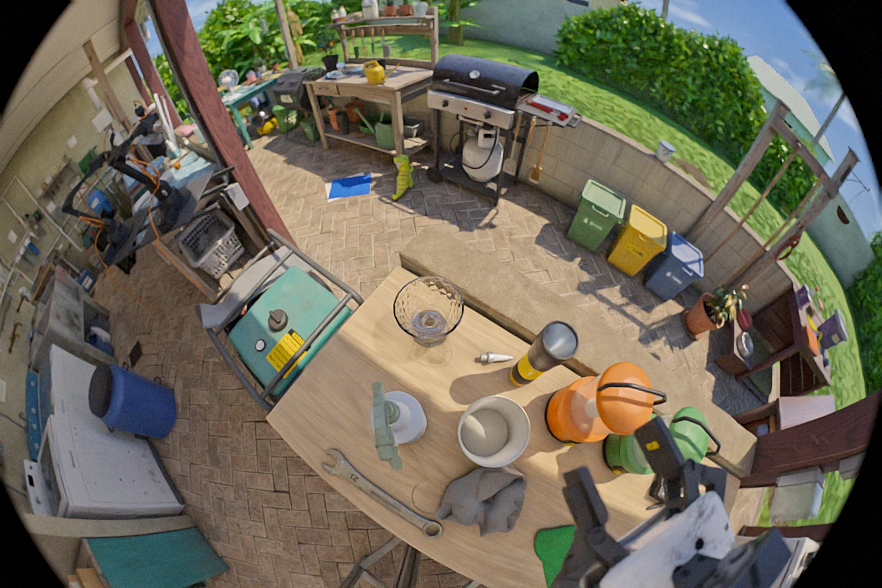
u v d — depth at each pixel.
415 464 0.430
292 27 4.340
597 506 0.103
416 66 1.753
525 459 0.424
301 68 2.069
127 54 0.826
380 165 2.323
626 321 1.519
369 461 0.432
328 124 2.884
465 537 0.358
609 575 0.072
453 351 0.532
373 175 2.251
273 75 2.532
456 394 0.491
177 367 1.417
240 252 1.631
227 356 0.844
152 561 0.403
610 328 0.508
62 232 1.296
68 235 1.446
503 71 1.204
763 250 0.929
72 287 1.089
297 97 2.081
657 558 0.066
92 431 0.620
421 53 4.862
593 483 0.113
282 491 1.099
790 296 0.799
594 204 1.464
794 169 1.748
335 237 1.904
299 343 0.905
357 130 2.333
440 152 2.401
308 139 2.718
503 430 0.451
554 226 1.912
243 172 1.117
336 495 1.109
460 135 2.075
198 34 3.475
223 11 3.547
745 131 2.432
